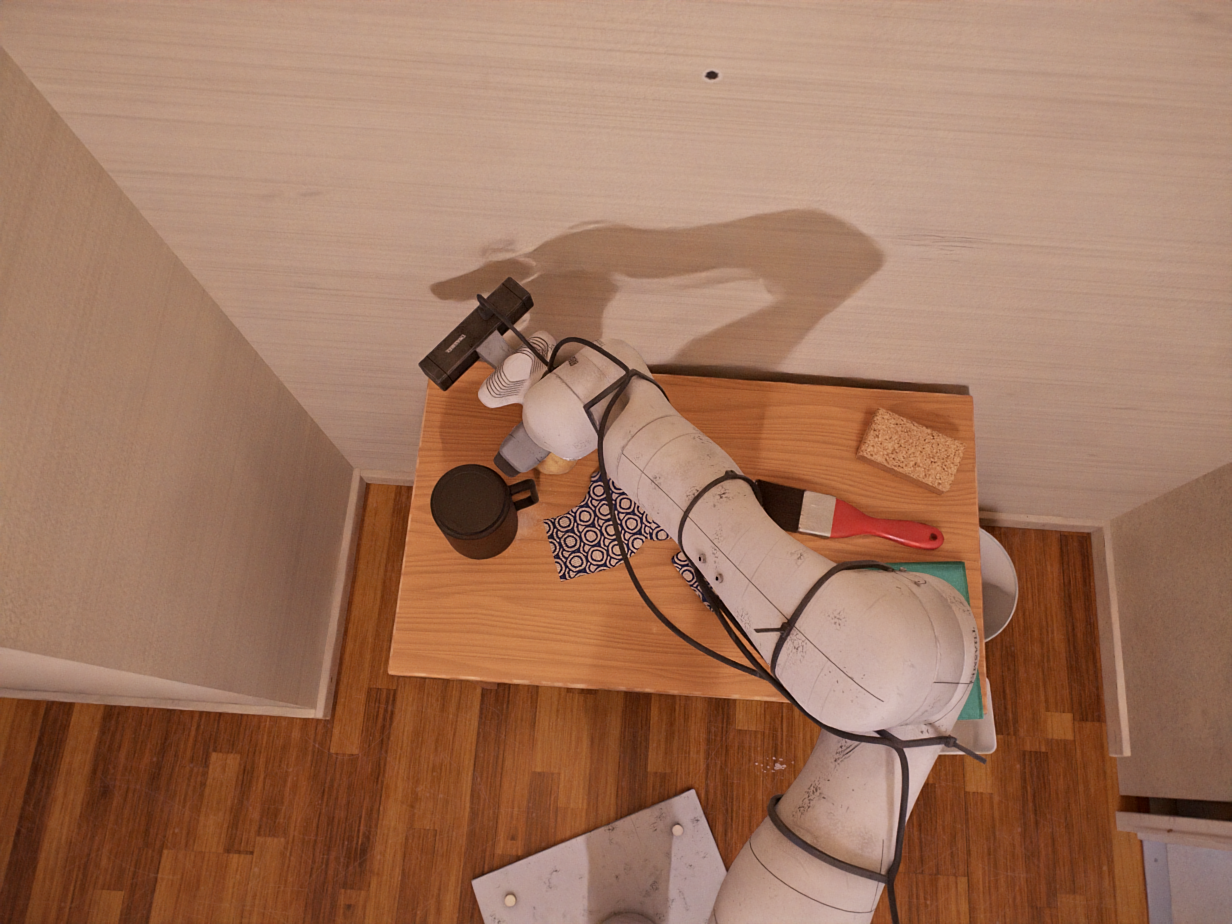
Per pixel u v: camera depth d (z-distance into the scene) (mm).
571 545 1103
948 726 569
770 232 887
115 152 832
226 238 962
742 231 889
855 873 564
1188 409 1221
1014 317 1015
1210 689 1406
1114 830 1615
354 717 1638
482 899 1547
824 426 1157
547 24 655
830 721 534
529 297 930
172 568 1043
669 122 746
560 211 876
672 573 1098
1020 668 1692
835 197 827
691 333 1103
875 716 515
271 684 1376
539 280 1004
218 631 1178
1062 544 1761
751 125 743
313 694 1577
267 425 1291
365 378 1302
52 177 783
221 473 1154
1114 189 791
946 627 539
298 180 855
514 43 674
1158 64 654
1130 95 684
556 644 1071
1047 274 927
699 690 1060
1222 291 936
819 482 1135
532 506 1118
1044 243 875
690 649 1073
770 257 930
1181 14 611
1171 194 792
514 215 887
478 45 678
